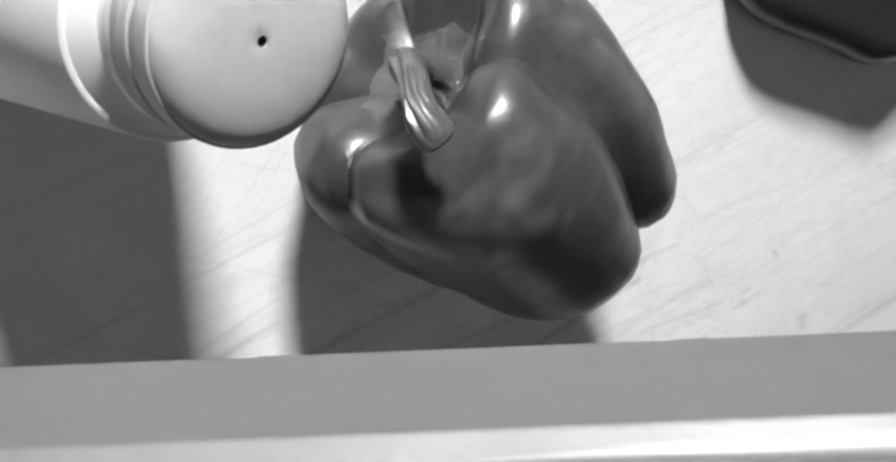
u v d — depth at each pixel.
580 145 0.396
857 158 0.557
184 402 0.146
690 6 0.501
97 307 0.420
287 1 0.300
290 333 0.453
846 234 0.563
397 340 0.473
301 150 0.411
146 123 0.321
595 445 0.135
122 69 0.302
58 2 0.308
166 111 0.297
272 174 0.438
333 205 0.407
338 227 0.416
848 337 0.155
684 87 0.507
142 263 0.424
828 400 0.139
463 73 0.404
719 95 0.516
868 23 0.517
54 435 0.139
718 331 0.542
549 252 0.401
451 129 0.367
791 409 0.137
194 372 0.154
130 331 0.427
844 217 0.561
